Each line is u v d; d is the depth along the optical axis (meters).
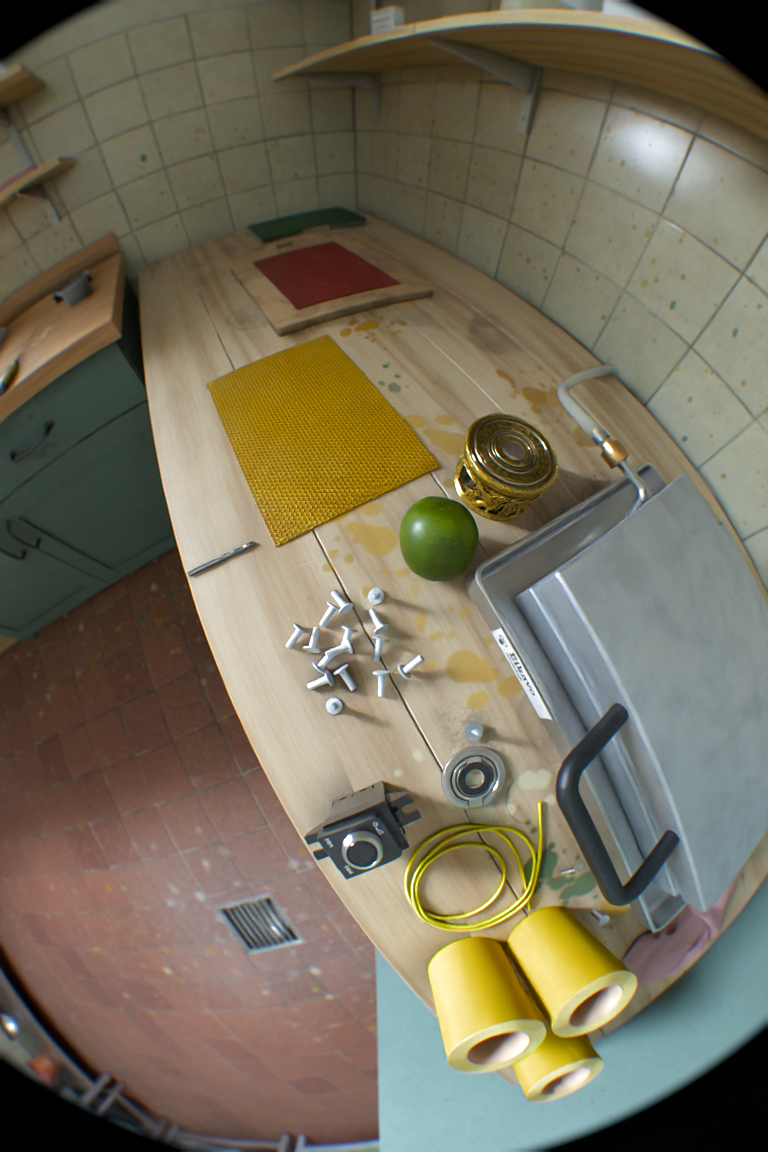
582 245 0.369
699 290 0.247
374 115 0.434
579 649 0.220
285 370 0.424
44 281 0.512
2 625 0.861
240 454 0.373
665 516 0.231
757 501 0.312
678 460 0.376
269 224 0.658
